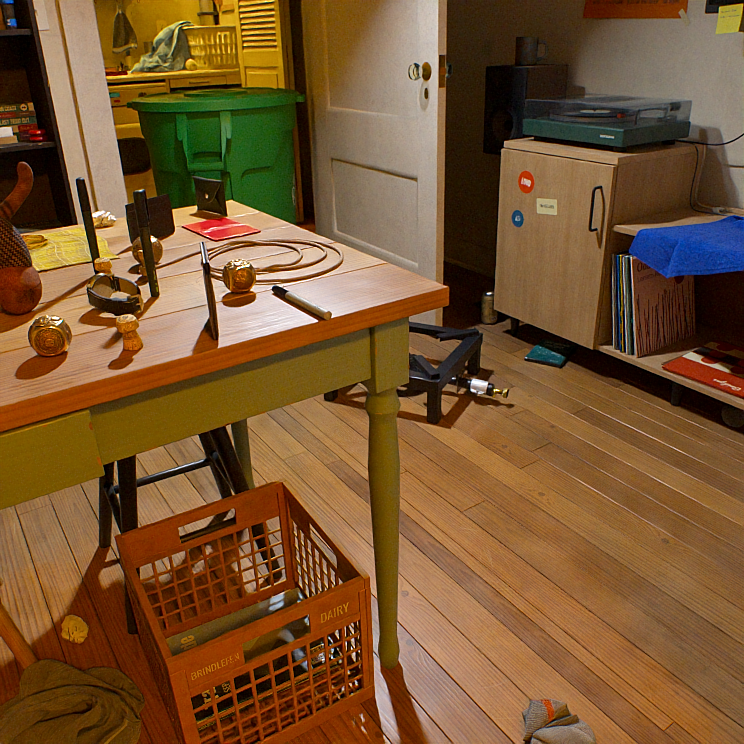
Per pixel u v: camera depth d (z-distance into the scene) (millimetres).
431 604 1419
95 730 1055
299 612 1047
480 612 1394
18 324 874
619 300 2163
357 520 1672
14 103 2241
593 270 2179
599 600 1412
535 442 1966
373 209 2804
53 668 1147
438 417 2071
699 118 2267
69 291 985
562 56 2654
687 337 2305
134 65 4334
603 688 1220
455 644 1322
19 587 1490
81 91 2448
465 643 1323
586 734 1092
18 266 884
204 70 4387
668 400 2163
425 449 1950
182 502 1756
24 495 718
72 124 2486
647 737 1130
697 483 1764
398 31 2365
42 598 1459
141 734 1162
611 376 2325
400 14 2331
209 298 778
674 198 2233
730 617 1357
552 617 1375
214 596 1366
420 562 1532
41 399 694
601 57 2512
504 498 1734
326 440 2008
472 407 2160
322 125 2963
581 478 1801
